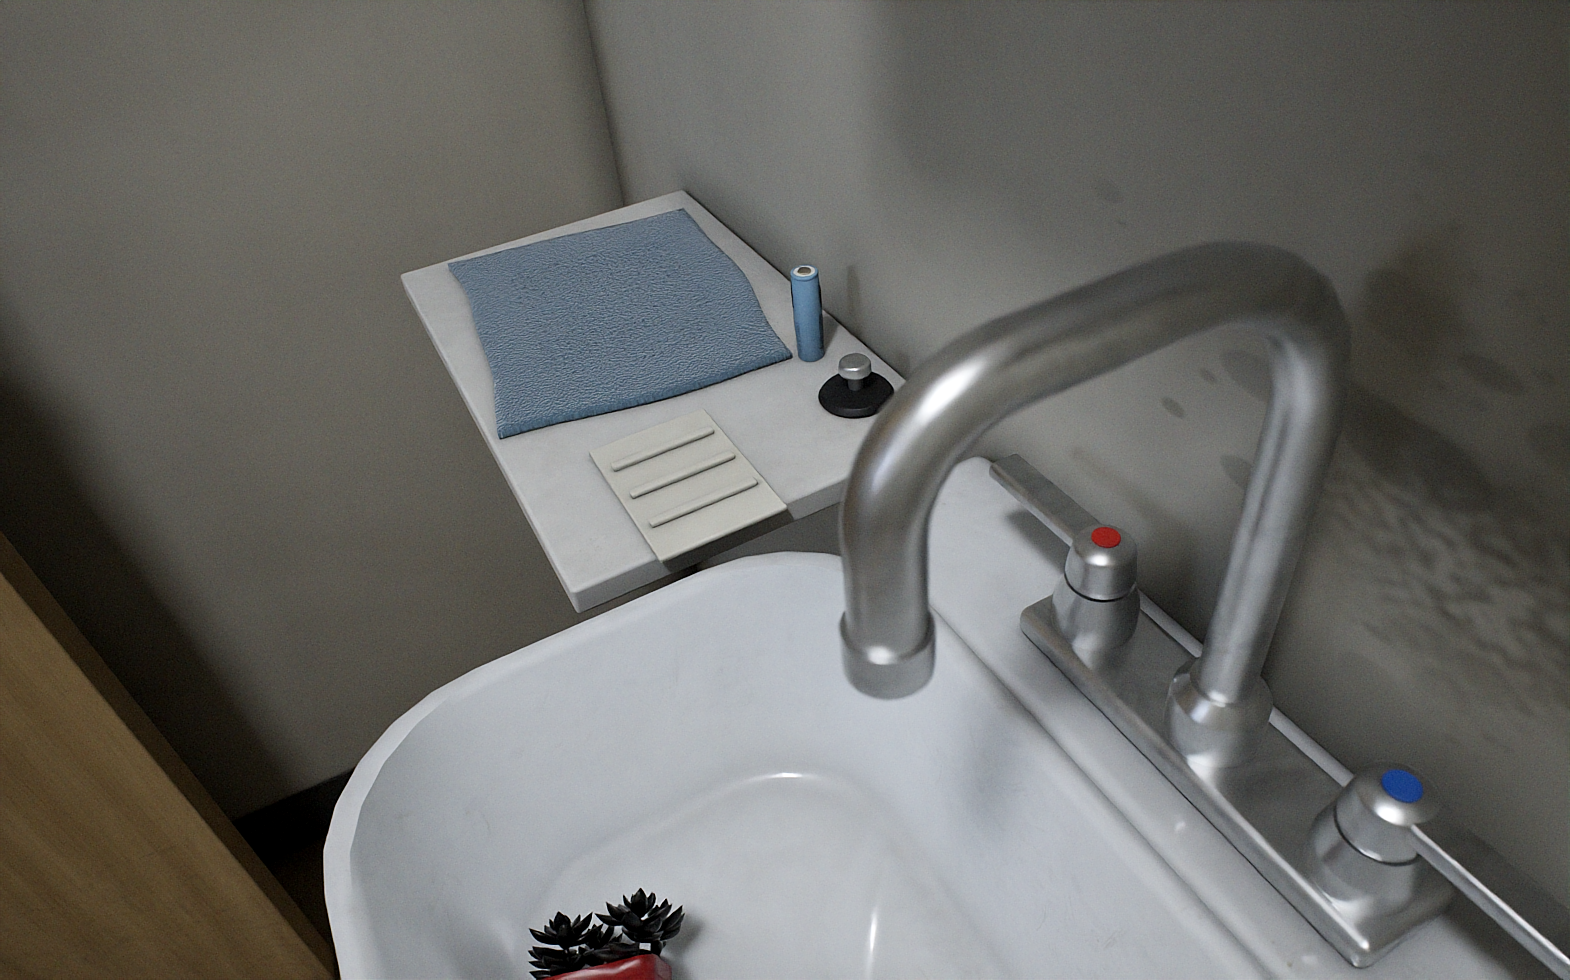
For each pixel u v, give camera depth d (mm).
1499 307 319
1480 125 304
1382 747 431
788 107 697
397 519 1216
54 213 888
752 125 759
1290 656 460
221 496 1097
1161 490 497
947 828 541
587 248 853
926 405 240
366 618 1271
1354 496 396
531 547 1334
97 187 893
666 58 861
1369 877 367
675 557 584
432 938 480
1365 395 374
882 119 597
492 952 529
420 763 504
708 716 593
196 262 962
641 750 580
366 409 1122
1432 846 345
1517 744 372
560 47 1014
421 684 1371
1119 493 528
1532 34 283
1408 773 360
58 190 880
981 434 245
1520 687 362
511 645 1410
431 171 1019
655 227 872
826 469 621
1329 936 382
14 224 878
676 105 881
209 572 1138
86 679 889
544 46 1006
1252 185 384
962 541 566
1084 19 428
